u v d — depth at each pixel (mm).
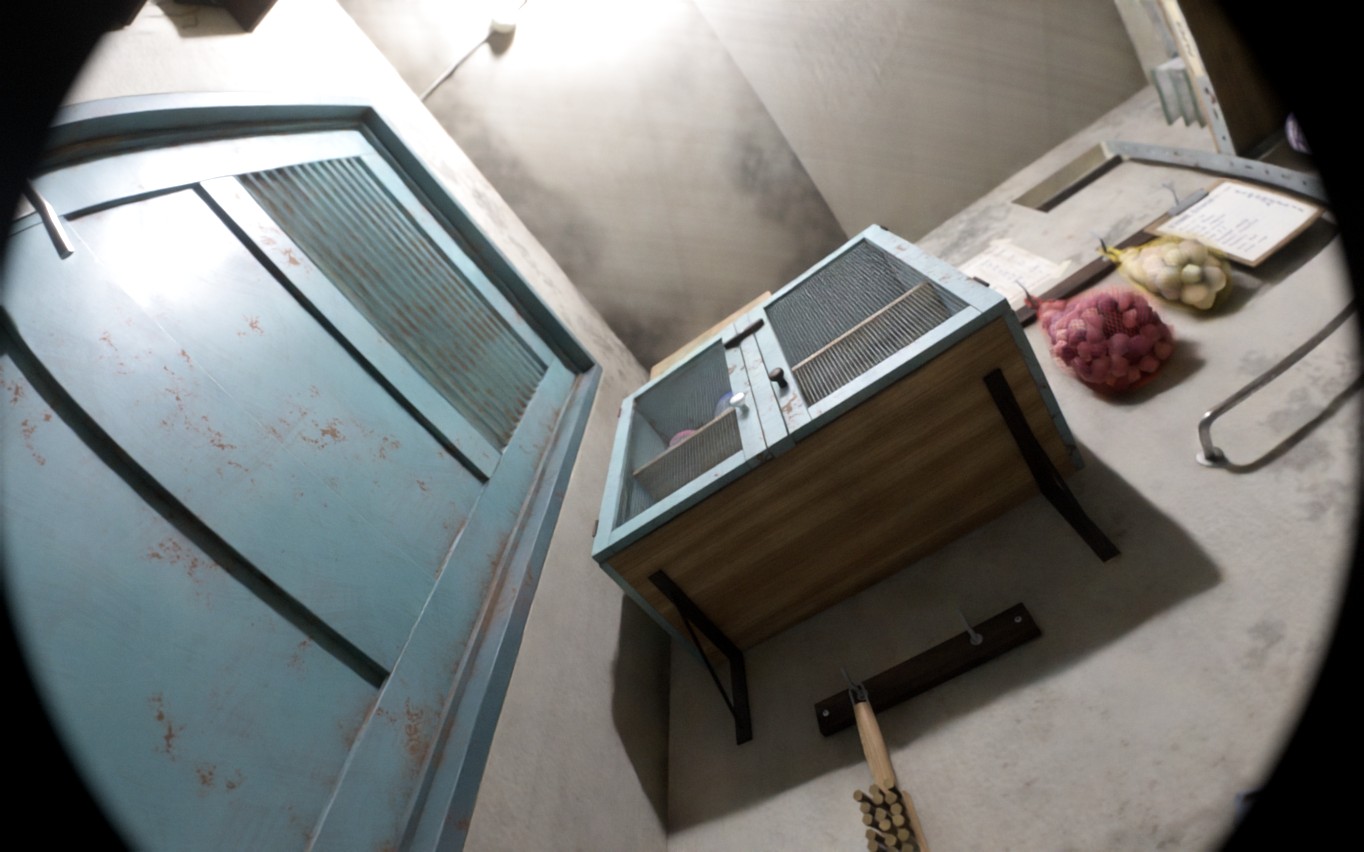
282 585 607
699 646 877
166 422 585
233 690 513
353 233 1097
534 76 1575
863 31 1513
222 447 631
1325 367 632
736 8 1495
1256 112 931
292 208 973
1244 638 515
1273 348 714
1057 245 1261
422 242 1318
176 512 557
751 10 1496
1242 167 938
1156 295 947
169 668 474
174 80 764
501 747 653
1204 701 503
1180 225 969
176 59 787
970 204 1714
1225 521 613
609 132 1642
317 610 626
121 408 547
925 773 641
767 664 920
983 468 805
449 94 1594
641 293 1851
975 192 1698
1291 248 796
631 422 1245
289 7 1215
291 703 554
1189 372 793
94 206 622
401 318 1114
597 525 948
